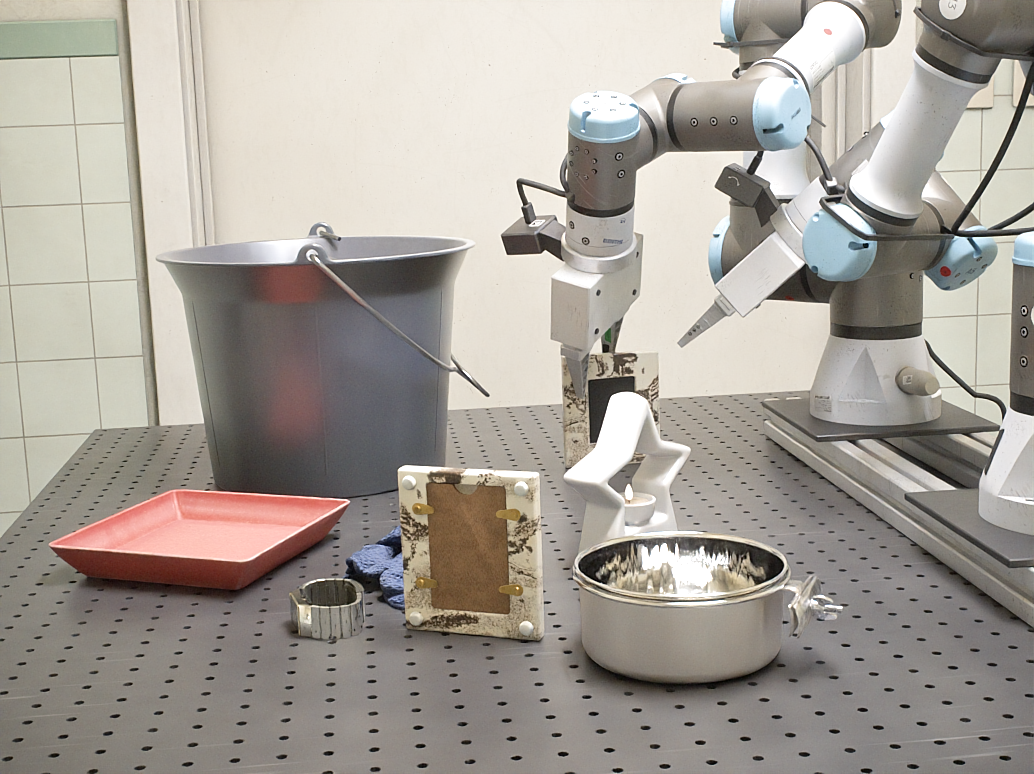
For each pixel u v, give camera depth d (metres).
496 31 2.045
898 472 1.212
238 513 1.225
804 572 1.060
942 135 1.092
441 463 1.406
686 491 1.307
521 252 1.343
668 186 2.112
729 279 1.286
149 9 1.884
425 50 2.038
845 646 0.913
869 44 1.339
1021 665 0.866
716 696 0.835
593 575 0.938
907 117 1.092
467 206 2.084
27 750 0.791
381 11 2.022
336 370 1.288
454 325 2.113
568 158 1.257
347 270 1.256
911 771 0.730
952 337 2.106
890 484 1.168
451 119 2.060
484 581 0.940
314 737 0.797
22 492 1.993
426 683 0.870
